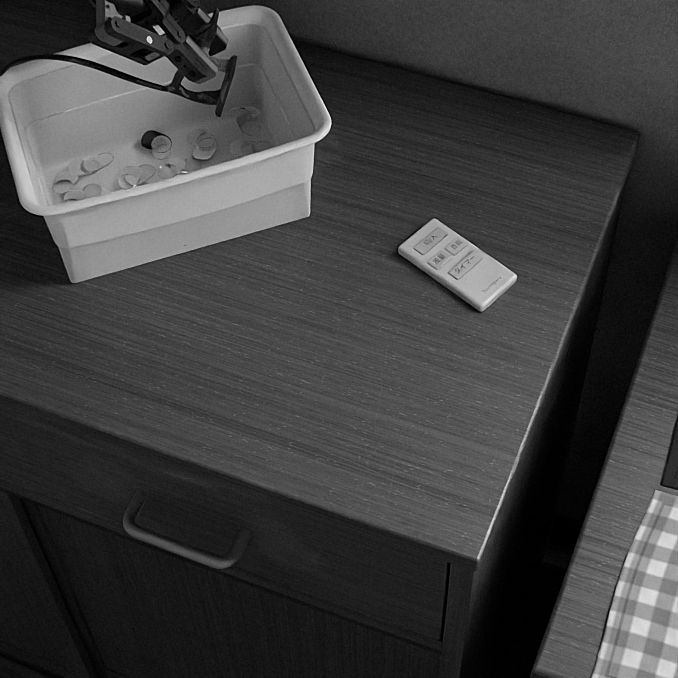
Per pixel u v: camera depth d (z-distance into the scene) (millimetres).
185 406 984
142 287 1051
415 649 1140
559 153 1131
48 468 1082
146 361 1008
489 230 1080
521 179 1113
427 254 1054
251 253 1070
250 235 1081
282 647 1267
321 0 1184
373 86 1183
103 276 1058
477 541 914
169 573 1233
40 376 1002
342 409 980
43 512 1240
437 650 1063
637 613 897
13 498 1193
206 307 1038
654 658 878
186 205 1012
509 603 1377
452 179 1114
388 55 1205
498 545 1048
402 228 1083
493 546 1010
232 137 1146
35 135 1099
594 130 1147
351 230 1082
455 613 994
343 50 1221
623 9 1064
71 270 1038
